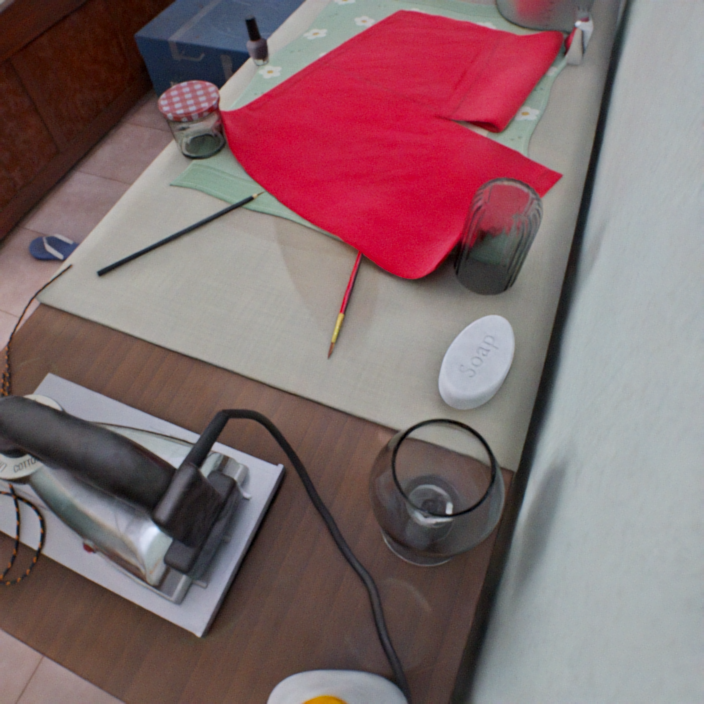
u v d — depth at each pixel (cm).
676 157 27.6
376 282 53.6
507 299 51.9
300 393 47.7
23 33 152.3
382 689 27.8
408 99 69.5
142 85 207.5
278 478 41.9
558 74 73.1
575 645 19.6
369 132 65.9
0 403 31.4
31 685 102.2
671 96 32.9
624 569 17.6
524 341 49.3
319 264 55.2
